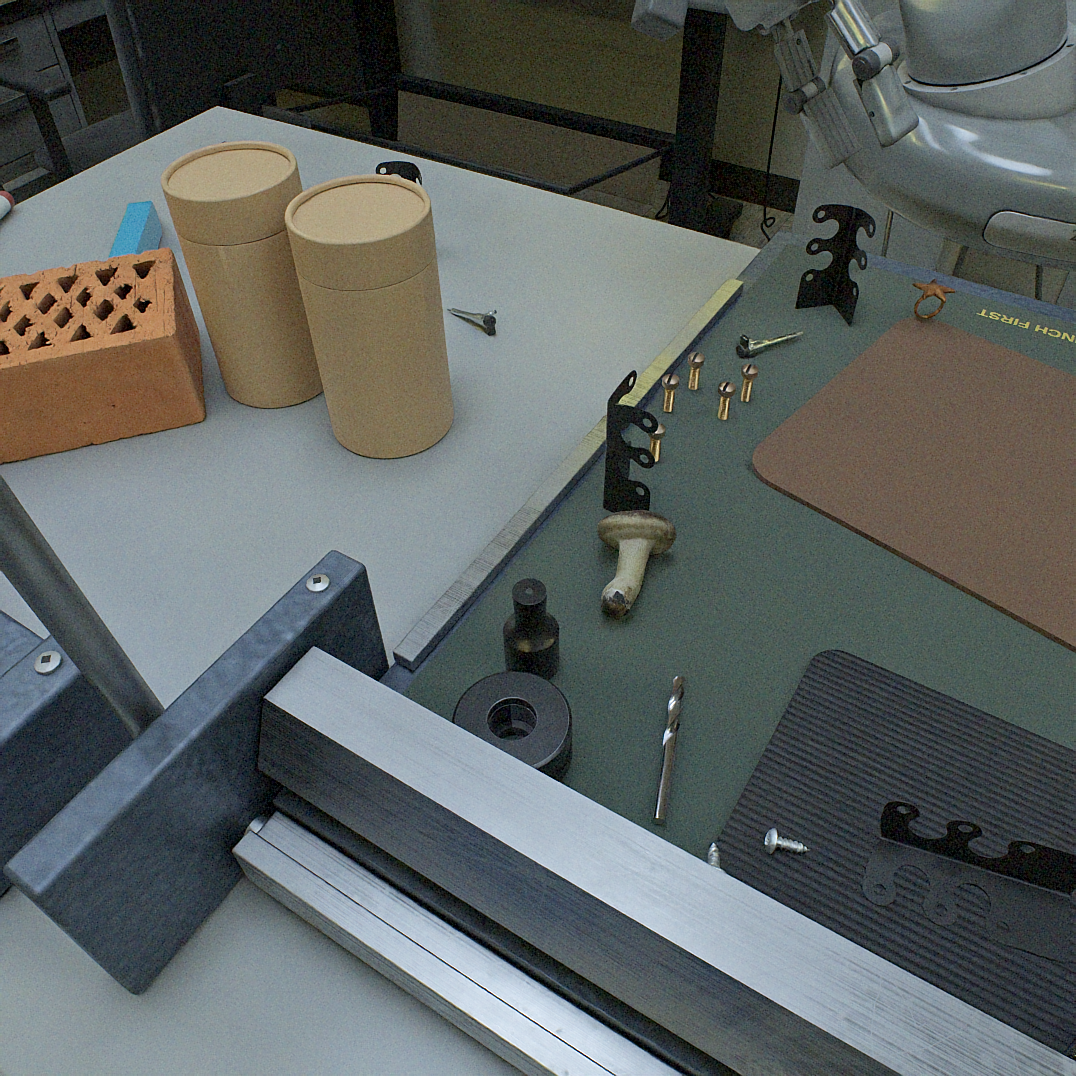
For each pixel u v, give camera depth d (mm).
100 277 623
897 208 865
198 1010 359
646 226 782
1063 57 764
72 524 549
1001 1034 265
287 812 384
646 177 2235
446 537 535
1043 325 614
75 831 306
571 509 502
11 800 375
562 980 334
